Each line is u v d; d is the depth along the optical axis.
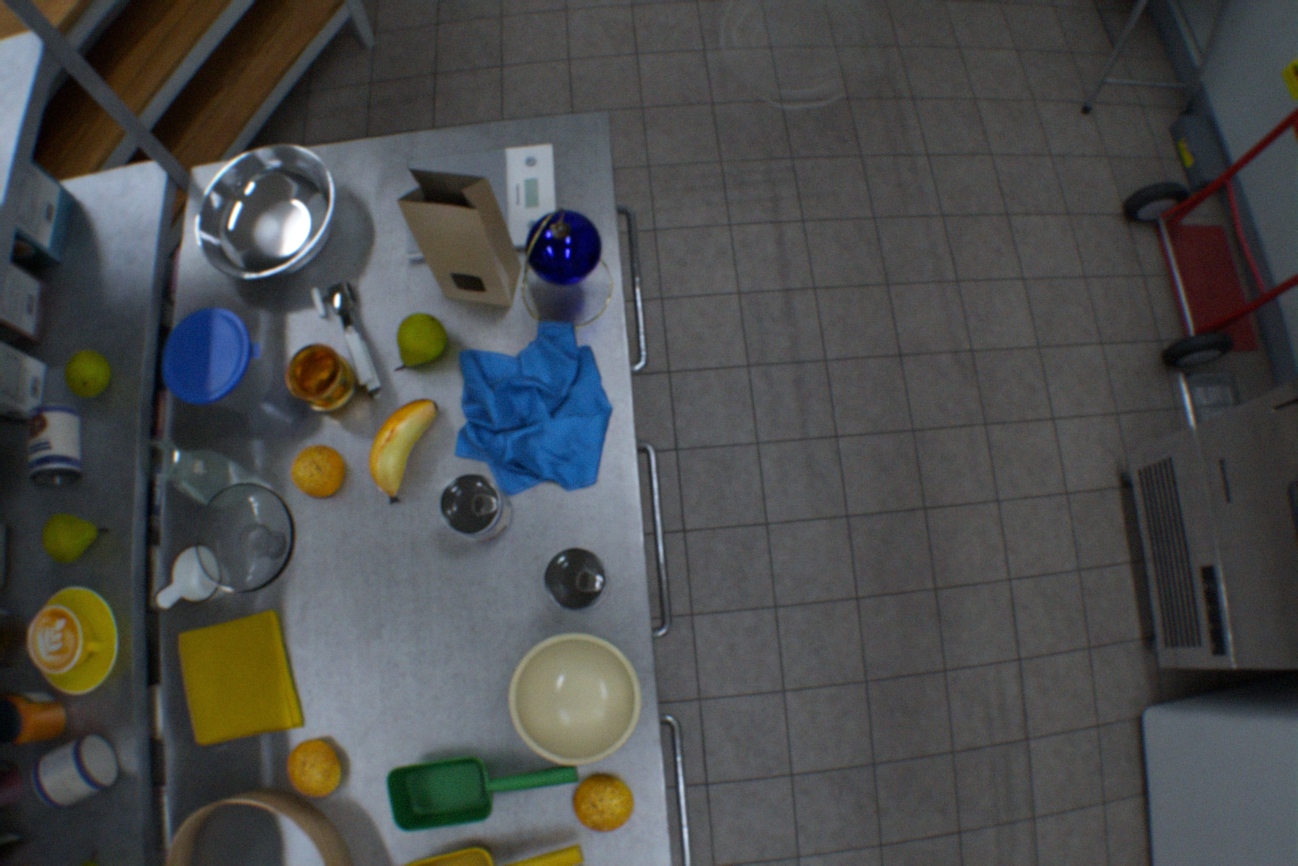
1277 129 1.572
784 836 1.796
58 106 1.598
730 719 1.858
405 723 1.018
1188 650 1.644
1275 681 1.750
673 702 1.868
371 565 1.064
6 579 1.017
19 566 1.021
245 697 1.015
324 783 0.970
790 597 1.920
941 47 2.276
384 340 1.134
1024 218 2.144
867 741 1.843
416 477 1.090
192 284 1.158
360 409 1.112
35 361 1.059
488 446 1.086
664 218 2.139
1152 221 2.118
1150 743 1.752
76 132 1.579
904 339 2.062
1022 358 2.051
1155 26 2.316
